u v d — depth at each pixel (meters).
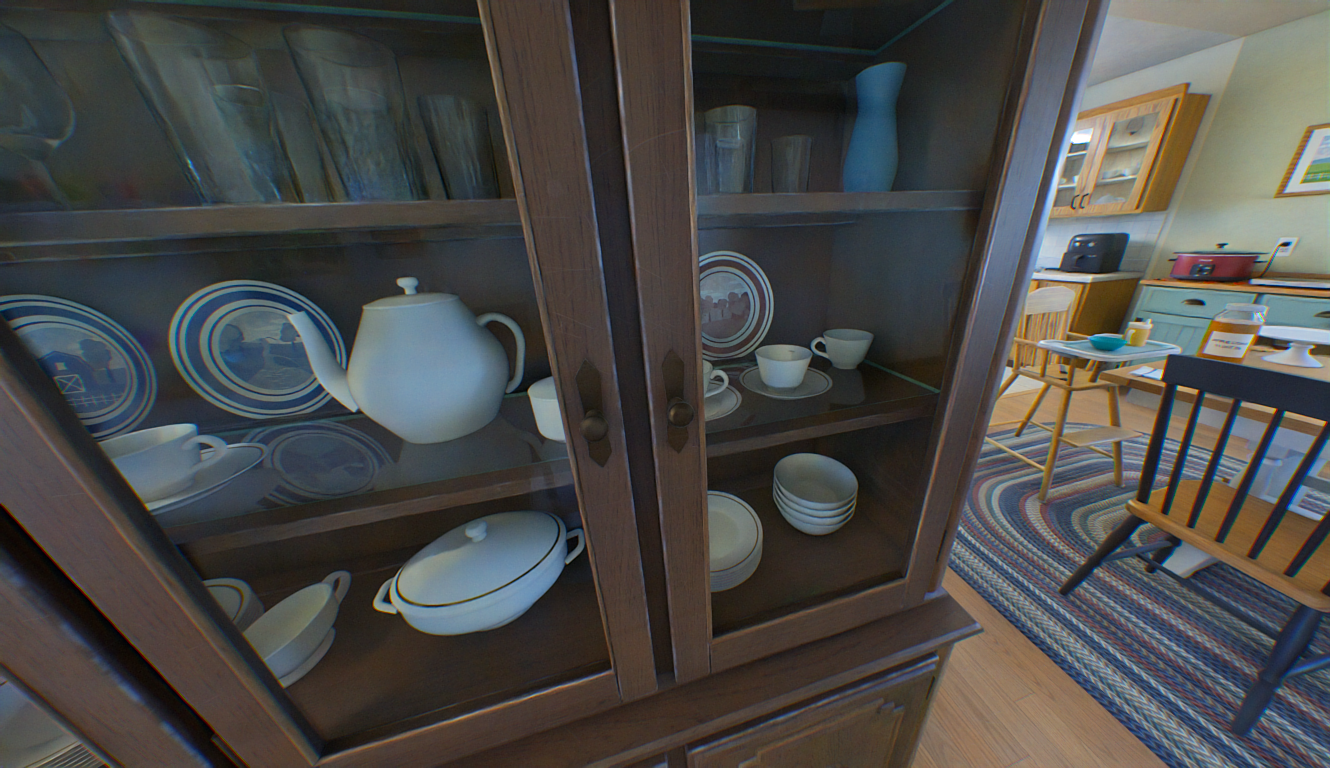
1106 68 2.640
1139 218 2.800
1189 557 1.326
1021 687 1.035
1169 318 2.437
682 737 0.446
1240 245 2.370
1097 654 1.098
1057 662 1.085
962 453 0.462
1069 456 2.054
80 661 0.276
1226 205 2.402
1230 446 2.070
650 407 0.327
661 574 0.430
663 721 0.459
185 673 0.301
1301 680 1.005
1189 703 0.972
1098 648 1.114
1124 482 1.822
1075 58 0.325
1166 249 2.691
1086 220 3.111
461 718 0.398
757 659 0.520
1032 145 0.332
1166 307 2.444
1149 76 2.654
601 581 0.382
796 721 0.496
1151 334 2.535
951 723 0.968
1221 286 2.204
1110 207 2.739
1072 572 1.365
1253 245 2.321
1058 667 1.077
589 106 0.255
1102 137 2.728
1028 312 1.809
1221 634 1.130
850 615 0.526
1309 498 1.650
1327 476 1.789
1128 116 2.581
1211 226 2.475
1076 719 0.960
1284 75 2.132
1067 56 0.311
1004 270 0.375
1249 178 2.301
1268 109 2.200
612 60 0.249
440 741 0.404
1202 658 1.071
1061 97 0.323
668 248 0.282
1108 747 0.904
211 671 0.306
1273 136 2.197
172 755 0.324
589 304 0.281
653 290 0.290
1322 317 1.886
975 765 0.888
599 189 0.274
